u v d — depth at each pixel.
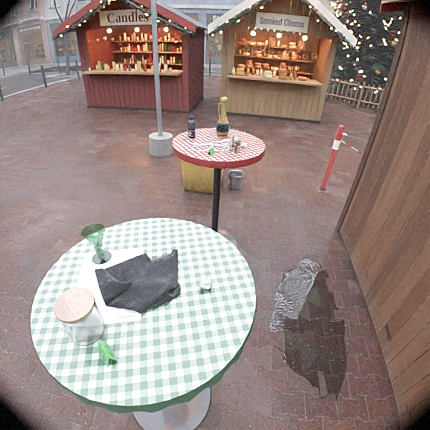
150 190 3.290
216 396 1.404
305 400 1.393
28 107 7.026
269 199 3.252
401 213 1.660
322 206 3.174
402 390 1.306
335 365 1.571
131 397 0.526
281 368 1.555
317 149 4.876
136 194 3.191
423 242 1.397
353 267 2.302
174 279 0.794
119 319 0.686
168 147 4.152
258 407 1.360
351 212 2.499
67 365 0.568
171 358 0.609
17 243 2.339
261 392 1.431
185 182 3.247
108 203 2.996
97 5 4.962
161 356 0.611
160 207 2.980
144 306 0.708
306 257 2.409
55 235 2.475
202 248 0.941
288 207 3.118
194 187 3.274
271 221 2.859
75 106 7.023
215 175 2.023
